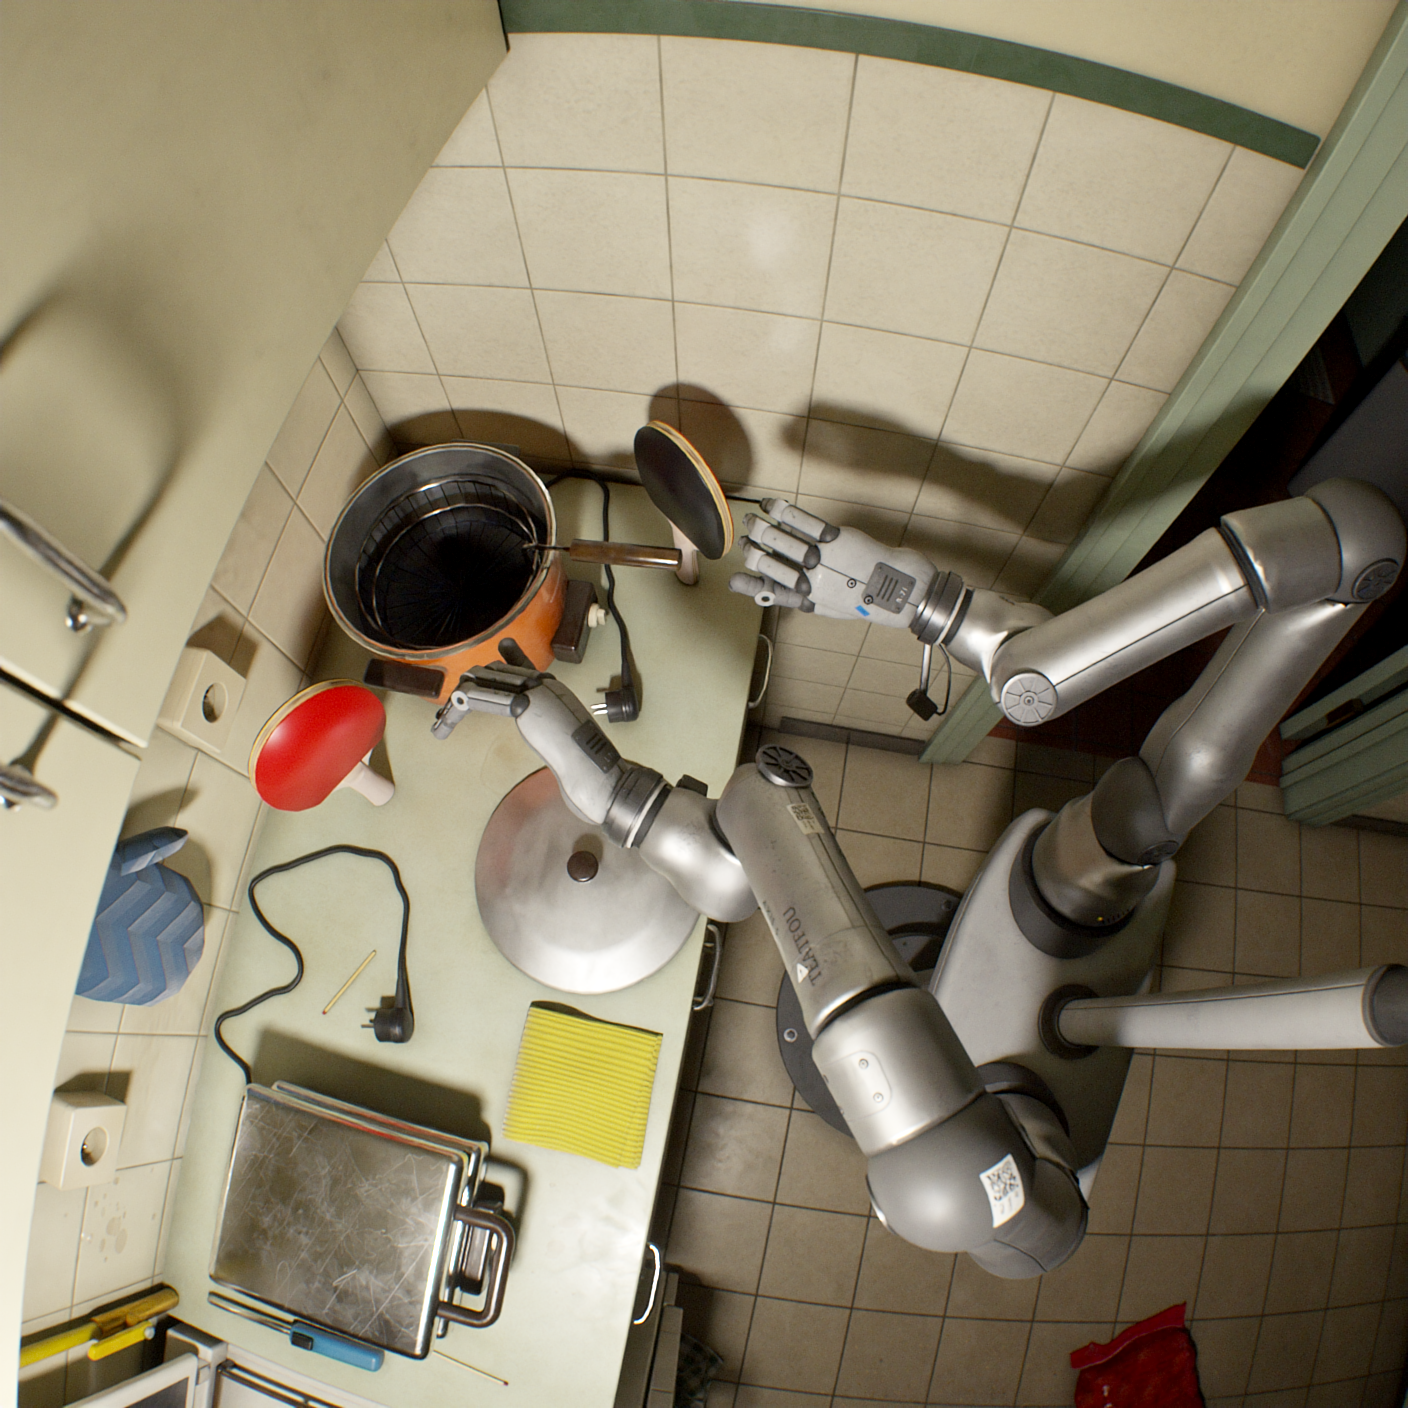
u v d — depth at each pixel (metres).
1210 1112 1.548
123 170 0.241
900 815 1.811
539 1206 0.772
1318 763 1.662
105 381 0.267
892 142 0.571
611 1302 0.735
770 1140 1.569
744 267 0.725
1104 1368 1.320
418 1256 0.654
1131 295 0.648
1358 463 1.822
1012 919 0.937
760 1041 1.643
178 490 0.327
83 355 0.252
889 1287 1.450
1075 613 0.601
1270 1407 1.269
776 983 1.686
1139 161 0.526
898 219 0.640
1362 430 1.772
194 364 0.318
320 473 0.921
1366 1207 1.428
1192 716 0.685
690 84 0.554
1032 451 0.877
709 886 0.608
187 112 0.262
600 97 0.576
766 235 0.685
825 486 1.023
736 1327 1.427
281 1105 0.704
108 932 0.596
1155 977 1.664
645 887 0.872
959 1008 0.902
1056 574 1.058
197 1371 0.653
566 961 0.848
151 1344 0.685
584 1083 0.807
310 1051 0.827
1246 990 0.540
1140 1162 1.519
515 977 0.860
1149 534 0.941
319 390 0.878
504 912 0.867
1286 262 0.541
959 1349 1.393
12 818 0.255
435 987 0.856
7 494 0.232
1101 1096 0.858
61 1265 0.560
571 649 0.944
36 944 0.270
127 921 0.620
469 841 0.914
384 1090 0.814
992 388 0.803
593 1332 0.723
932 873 1.763
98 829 0.306
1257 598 0.525
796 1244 1.490
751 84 0.546
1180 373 0.713
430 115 0.456
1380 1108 1.513
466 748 0.953
